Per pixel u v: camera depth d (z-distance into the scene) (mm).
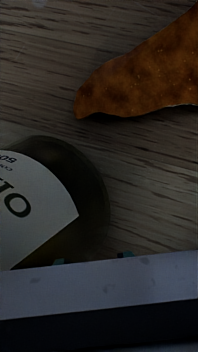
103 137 278
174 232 277
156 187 274
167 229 278
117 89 257
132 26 257
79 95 266
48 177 247
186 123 260
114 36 262
